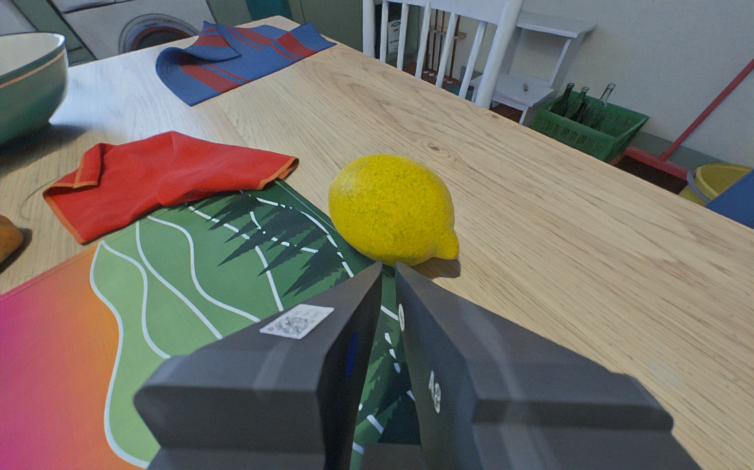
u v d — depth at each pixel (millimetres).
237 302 184
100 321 183
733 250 184
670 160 1299
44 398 155
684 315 160
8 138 312
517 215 217
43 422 147
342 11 1745
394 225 147
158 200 242
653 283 174
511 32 416
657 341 152
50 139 358
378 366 152
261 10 1433
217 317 178
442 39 2030
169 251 217
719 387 137
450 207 160
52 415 149
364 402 142
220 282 195
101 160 302
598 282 177
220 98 400
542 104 1465
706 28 1035
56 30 1142
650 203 215
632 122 1319
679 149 1253
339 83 402
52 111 341
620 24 1220
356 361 68
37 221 256
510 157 264
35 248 234
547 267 186
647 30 1162
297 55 482
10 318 189
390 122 322
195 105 391
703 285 170
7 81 276
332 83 404
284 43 486
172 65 462
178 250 217
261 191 255
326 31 1763
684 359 146
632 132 1265
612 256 188
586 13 1295
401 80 393
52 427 145
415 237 149
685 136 1105
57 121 391
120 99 425
